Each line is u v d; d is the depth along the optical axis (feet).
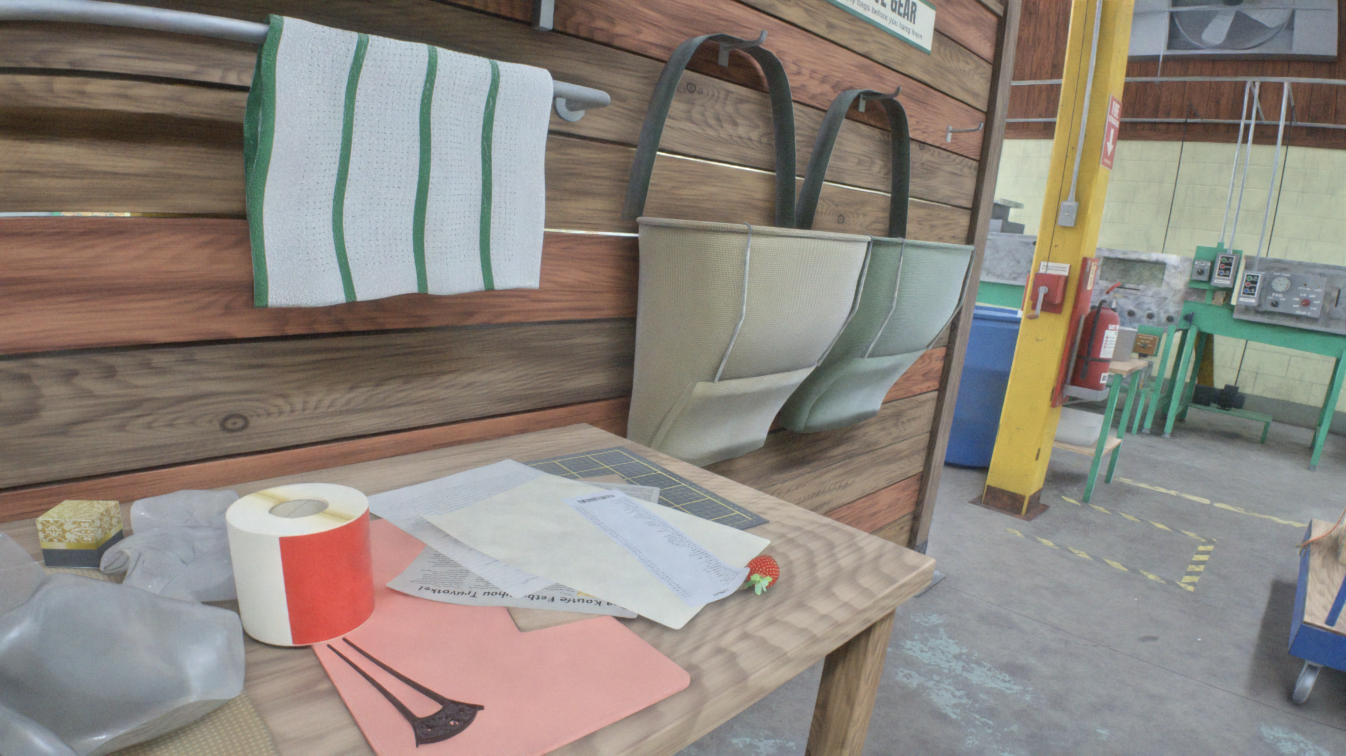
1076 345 8.992
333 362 2.672
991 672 5.797
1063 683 5.651
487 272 2.677
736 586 2.020
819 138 4.454
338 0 2.335
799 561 2.272
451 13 2.642
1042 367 9.061
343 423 2.757
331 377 2.680
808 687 5.489
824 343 3.923
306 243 2.165
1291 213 15.894
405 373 2.899
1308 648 5.167
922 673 5.752
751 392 3.761
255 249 2.082
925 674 5.739
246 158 2.107
